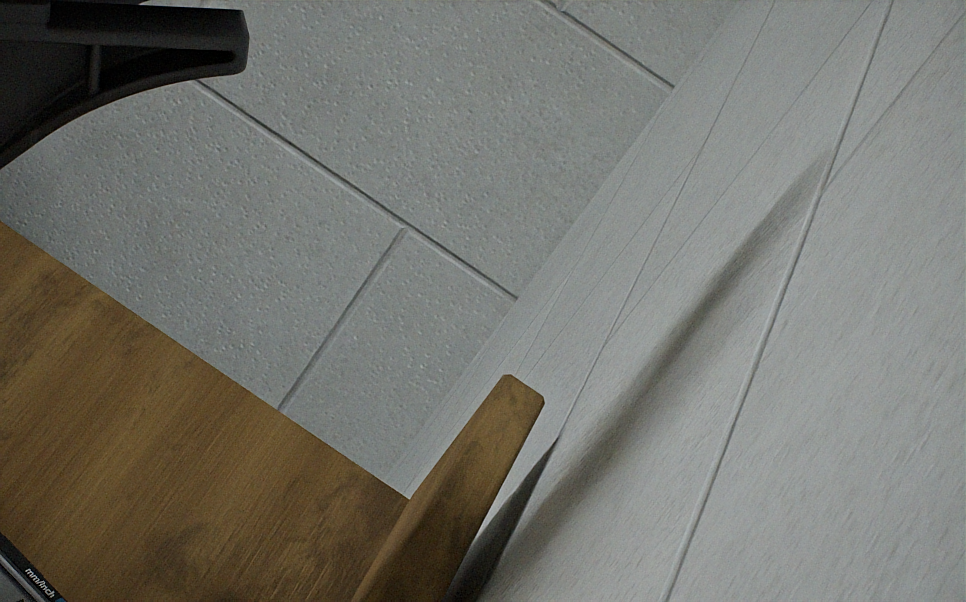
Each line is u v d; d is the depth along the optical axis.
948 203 0.485
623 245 1.168
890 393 0.424
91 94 0.617
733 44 1.358
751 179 0.841
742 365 0.597
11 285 0.873
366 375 1.785
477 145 1.674
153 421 0.860
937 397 0.390
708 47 1.553
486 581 0.800
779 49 1.067
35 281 0.882
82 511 0.808
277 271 1.765
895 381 0.426
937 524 0.342
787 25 1.108
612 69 1.620
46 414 0.833
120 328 0.888
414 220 1.715
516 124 1.658
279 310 1.780
